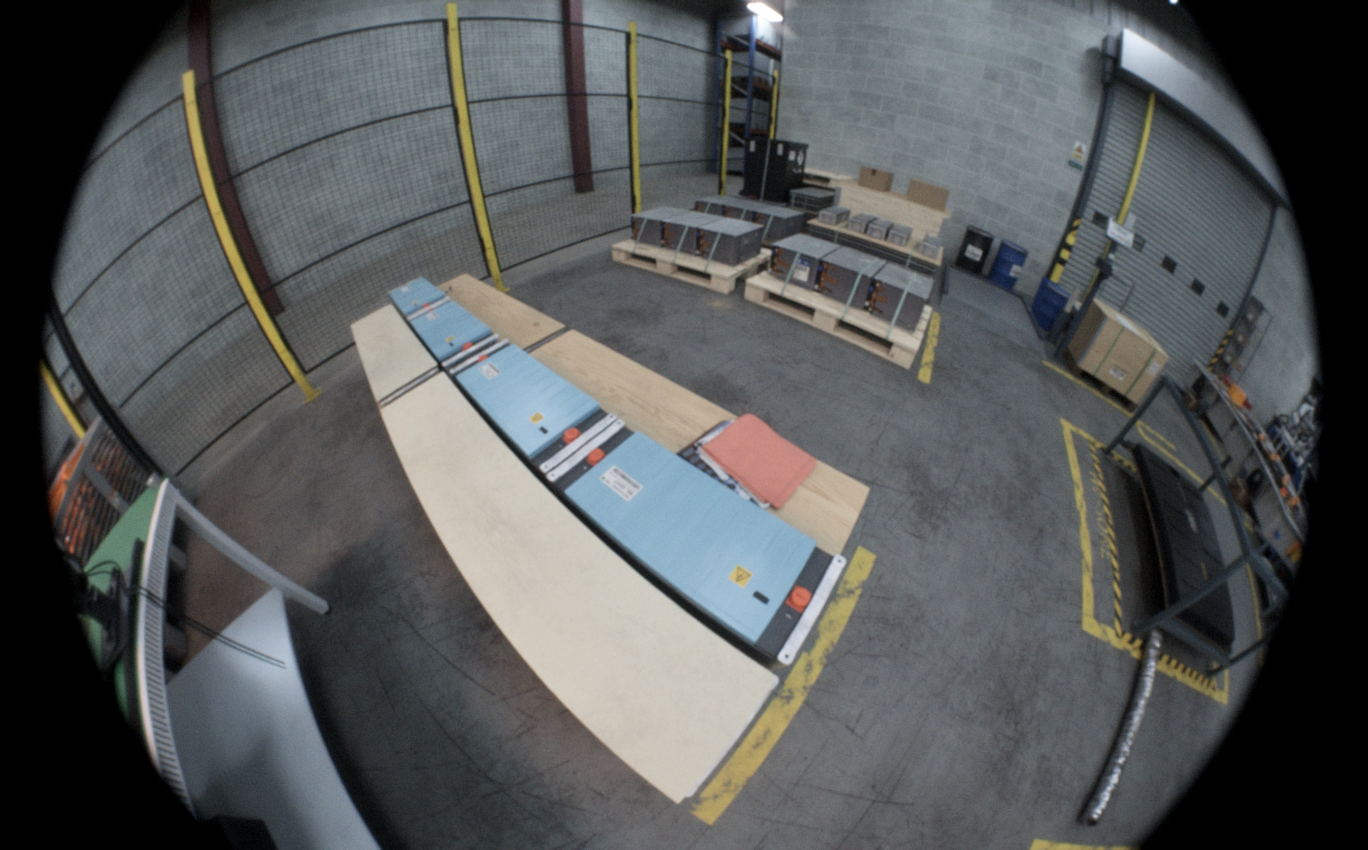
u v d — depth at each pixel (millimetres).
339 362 1850
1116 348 1503
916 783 467
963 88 2445
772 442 873
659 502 656
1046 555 901
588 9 3969
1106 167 1686
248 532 835
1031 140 2252
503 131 4419
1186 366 1666
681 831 452
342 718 491
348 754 415
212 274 1837
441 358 1034
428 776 458
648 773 310
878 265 2017
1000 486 1180
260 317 1120
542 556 556
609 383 1086
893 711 641
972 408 1567
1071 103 1615
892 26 2448
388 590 847
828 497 780
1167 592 443
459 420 798
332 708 500
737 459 832
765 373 1747
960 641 752
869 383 1705
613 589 520
